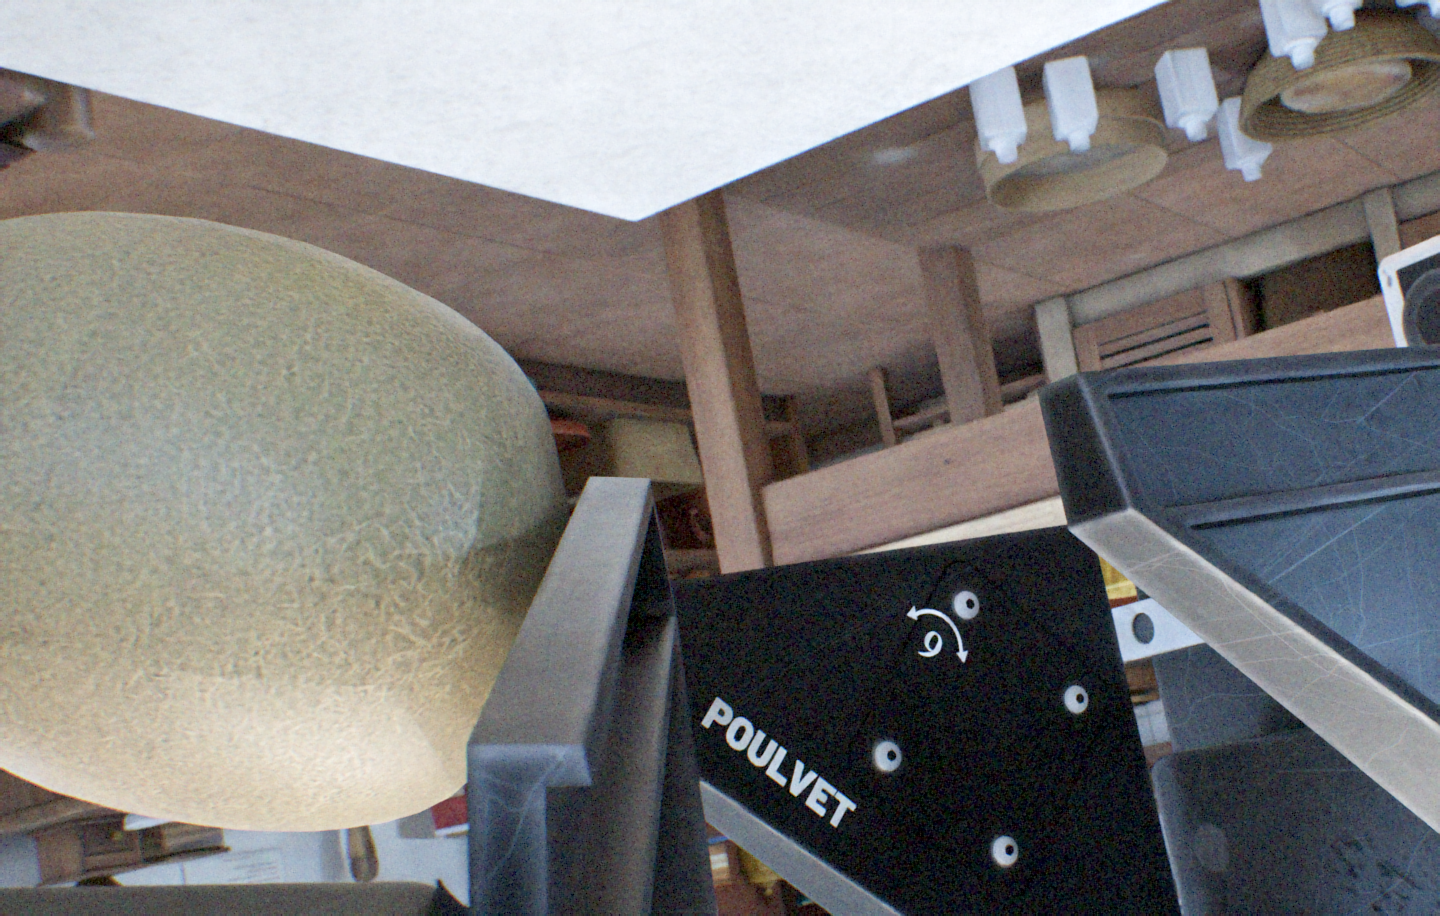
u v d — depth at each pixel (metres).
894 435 4.951
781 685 0.207
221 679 0.117
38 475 0.112
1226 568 0.130
